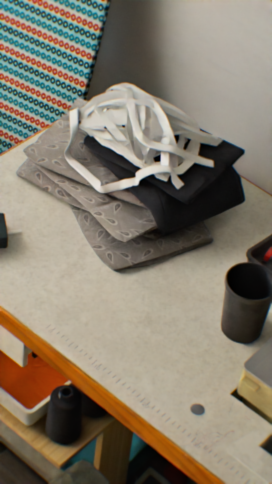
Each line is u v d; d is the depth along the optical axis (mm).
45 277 1903
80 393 2137
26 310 1847
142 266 1937
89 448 2610
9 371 2282
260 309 1775
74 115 2017
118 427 2267
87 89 2291
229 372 1792
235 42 2140
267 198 2092
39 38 2282
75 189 2000
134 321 1850
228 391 1765
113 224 1944
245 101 2195
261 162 2244
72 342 1808
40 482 2539
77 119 2008
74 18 2227
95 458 2293
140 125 1968
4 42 2322
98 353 1796
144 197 1949
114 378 1763
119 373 1771
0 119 2410
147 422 1711
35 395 2245
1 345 1928
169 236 1980
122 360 1790
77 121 2005
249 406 1787
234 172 2029
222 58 2182
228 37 2146
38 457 2503
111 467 2353
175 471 2560
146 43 2307
